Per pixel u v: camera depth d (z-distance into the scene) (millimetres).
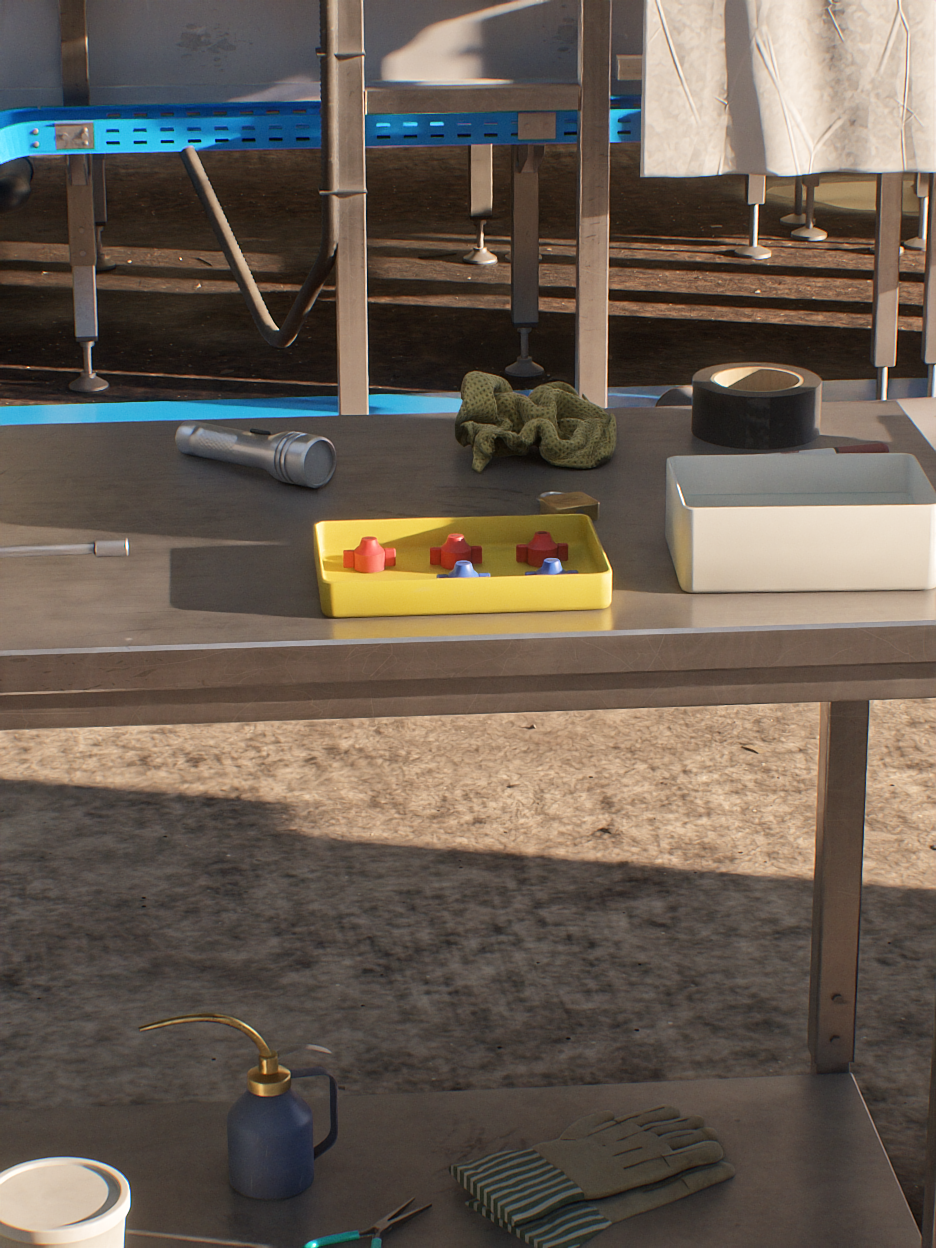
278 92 6149
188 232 7546
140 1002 3783
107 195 7930
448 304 6897
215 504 2696
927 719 4626
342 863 4157
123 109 6072
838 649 2423
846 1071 3154
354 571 2524
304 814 4308
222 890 4079
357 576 2513
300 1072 2927
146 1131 3040
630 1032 3709
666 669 2416
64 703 2414
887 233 5876
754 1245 2843
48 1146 3012
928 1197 2653
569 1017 3745
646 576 2521
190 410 6084
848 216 7693
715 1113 3071
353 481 2756
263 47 6137
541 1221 2871
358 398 5503
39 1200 2717
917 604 2458
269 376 6360
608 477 2765
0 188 7212
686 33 5225
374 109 5342
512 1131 3039
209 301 6927
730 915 4006
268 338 5742
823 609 2448
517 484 2747
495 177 8115
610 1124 3002
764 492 2596
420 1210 2888
